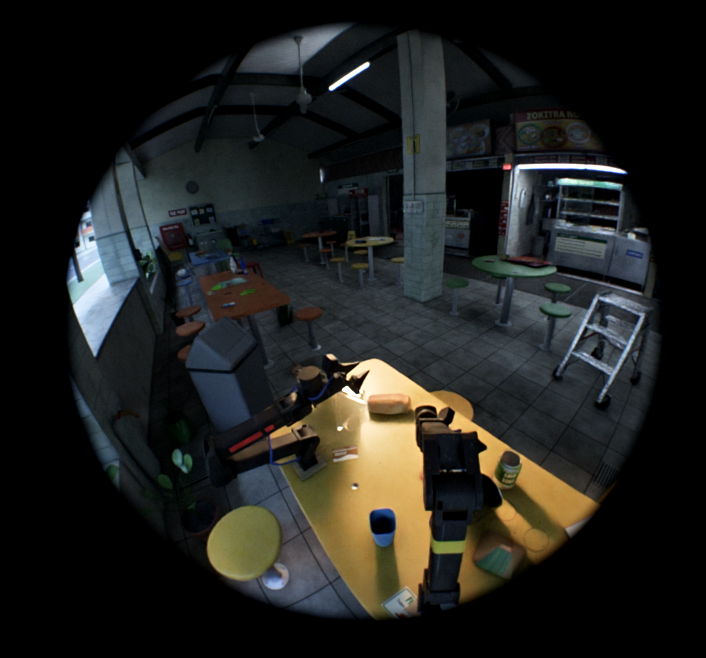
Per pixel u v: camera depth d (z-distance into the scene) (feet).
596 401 5.841
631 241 11.884
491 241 25.983
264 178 30.478
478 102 14.173
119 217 9.277
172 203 25.765
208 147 25.883
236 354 5.443
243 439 2.086
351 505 2.331
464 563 1.789
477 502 1.163
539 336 9.230
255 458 2.219
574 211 14.714
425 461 1.285
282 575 3.479
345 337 10.255
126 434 4.277
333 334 10.551
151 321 11.276
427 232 11.417
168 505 4.483
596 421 5.552
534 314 10.834
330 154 32.349
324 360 2.512
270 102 18.612
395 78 14.753
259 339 8.390
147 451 4.951
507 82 12.129
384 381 3.938
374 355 8.968
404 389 3.747
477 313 11.326
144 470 4.284
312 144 29.639
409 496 2.370
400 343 9.553
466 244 20.994
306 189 33.928
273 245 33.590
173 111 14.429
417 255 12.145
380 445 2.931
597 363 6.058
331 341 10.052
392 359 8.678
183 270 15.801
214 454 1.904
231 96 16.025
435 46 8.474
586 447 4.993
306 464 2.626
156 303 12.912
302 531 4.159
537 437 5.457
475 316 11.080
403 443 2.931
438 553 1.239
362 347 9.493
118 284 9.513
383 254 23.524
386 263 20.464
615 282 13.722
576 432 5.393
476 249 22.424
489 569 1.672
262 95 10.091
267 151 29.569
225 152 27.051
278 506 4.581
